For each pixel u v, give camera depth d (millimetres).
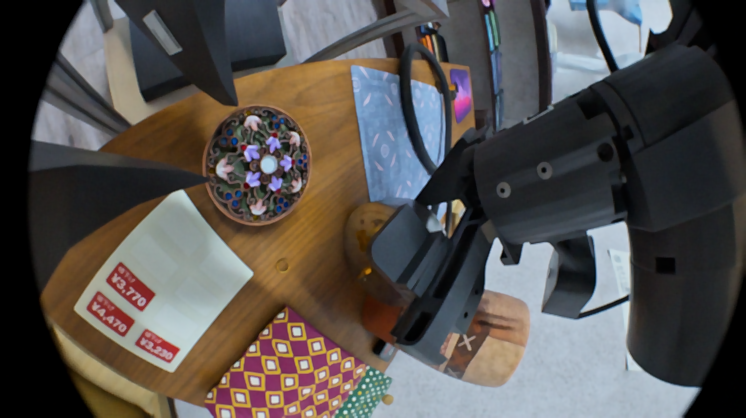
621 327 211
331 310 191
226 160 73
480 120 820
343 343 213
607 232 448
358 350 244
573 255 72
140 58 144
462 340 162
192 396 54
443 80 353
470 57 1198
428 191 172
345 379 129
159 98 263
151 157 54
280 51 484
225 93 53
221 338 89
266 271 127
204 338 78
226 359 89
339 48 478
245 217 87
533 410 188
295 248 149
